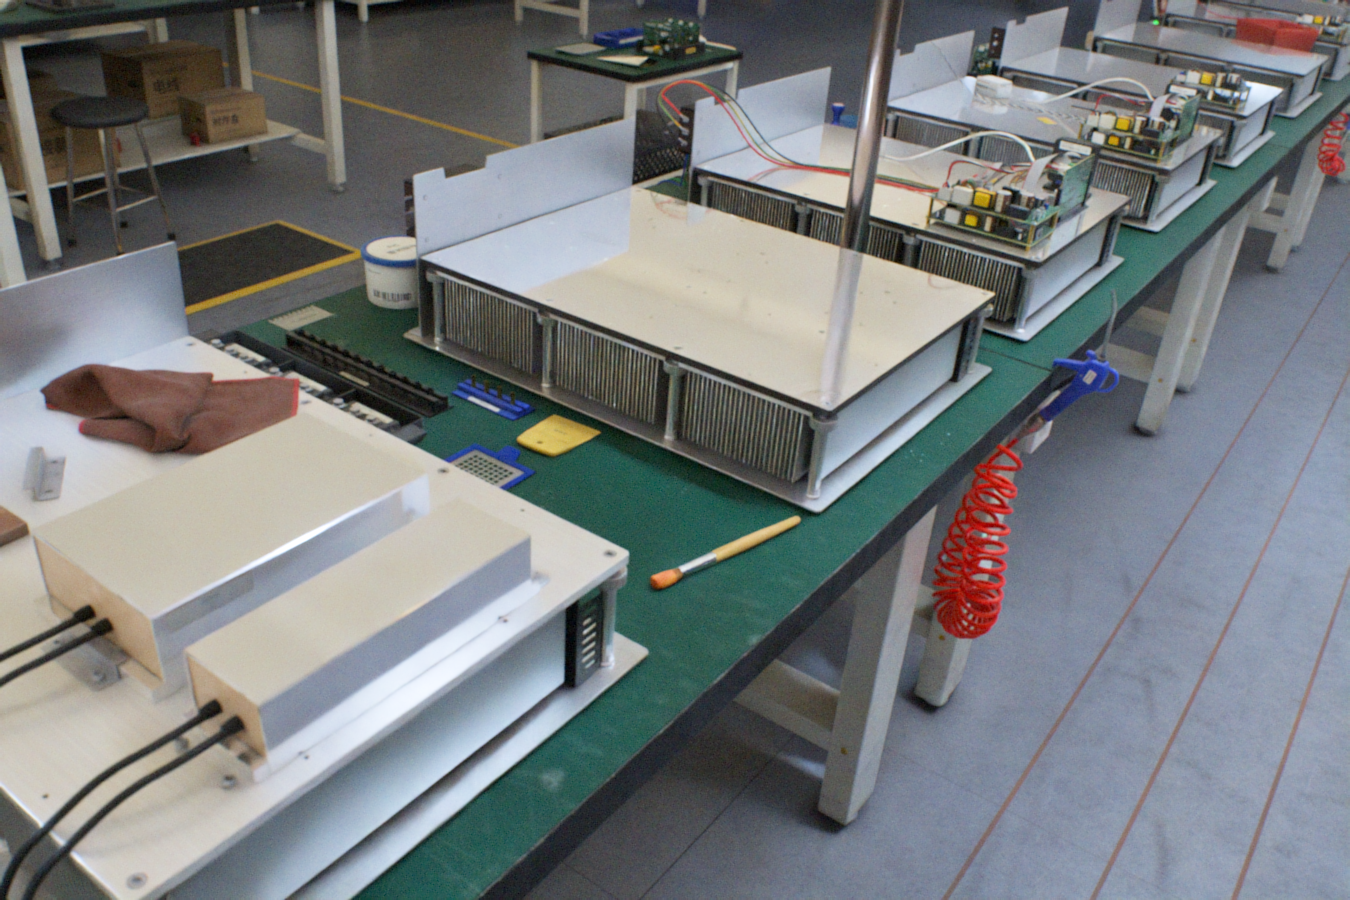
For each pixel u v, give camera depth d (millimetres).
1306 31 3642
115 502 829
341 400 1304
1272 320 4034
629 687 982
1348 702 2255
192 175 4586
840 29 8598
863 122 1594
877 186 1886
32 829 697
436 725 822
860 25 8824
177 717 741
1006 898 1791
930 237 1707
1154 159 2183
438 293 1487
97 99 3747
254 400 1112
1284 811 1988
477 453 1299
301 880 756
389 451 1050
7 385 1082
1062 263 1774
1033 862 1857
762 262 1540
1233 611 2497
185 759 675
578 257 1508
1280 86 3203
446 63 6657
